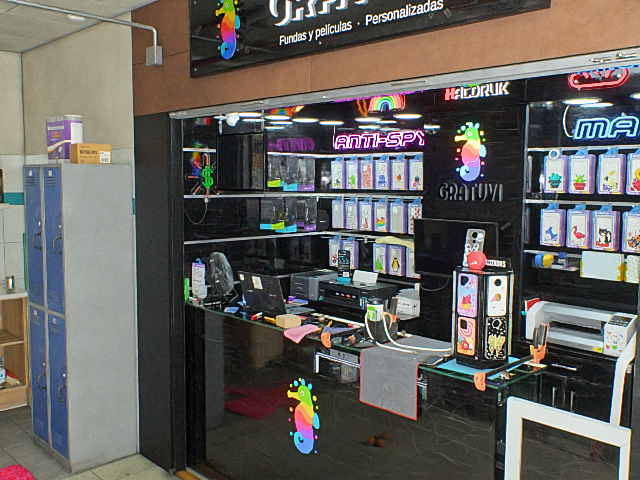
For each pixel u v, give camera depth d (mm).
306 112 4131
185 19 3241
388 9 2247
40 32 4223
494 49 1994
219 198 3997
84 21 3916
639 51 1687
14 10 3665
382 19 2269
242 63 2869
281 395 3052
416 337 2850
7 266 4967
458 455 2330
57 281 3594
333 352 2817
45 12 3714
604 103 3194
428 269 3698
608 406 2988
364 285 4108
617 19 1723
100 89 3993
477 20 2001
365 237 4413
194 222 3878
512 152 3347
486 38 2012
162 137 3479
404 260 4153
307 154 4511
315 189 4593
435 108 3683
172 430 3612
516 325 3389
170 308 3543
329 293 4208
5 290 4622
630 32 1701
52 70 4518
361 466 2692
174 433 3598
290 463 3033
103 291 3676
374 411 2620
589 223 3232
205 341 3504
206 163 3885
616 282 3202
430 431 2416
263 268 4298
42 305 3782
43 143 4718
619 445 1892
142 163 3656
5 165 4903
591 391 3042
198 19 3100
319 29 2502
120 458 3825
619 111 3144
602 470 1943
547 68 1892
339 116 4242
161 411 3665
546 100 3196
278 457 3097
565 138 3348
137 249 3759
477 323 2331
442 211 3689
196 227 3891
